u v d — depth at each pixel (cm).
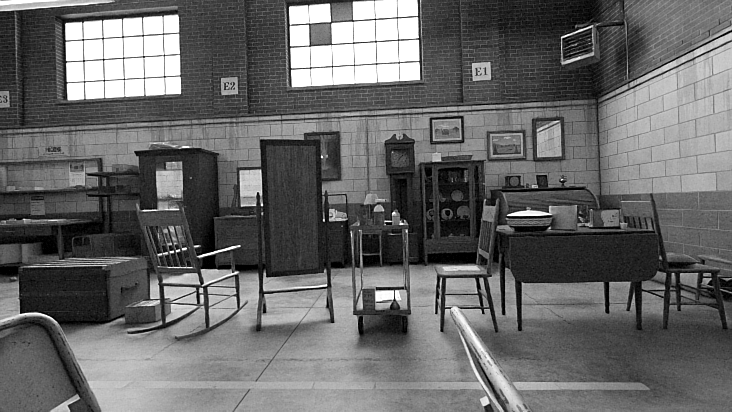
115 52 591.9
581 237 227.3
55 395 65.7
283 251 285.4
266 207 278.0
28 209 574.7
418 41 556.9
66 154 569.6
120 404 163.2
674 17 371.1
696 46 343.3
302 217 286.2
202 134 554.2
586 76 524.1
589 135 513.7
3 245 520.4
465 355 203.1
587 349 205.6
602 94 496.2
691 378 169.5
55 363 68.2
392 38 559.7
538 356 198.7
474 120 525.1
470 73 526.0
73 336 255.1
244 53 549.5
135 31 589.5
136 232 561.8
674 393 157.3
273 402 160.9
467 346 54.1
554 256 228.5
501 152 521.4
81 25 596.2
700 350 199.2
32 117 585.0
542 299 309.6
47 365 66.8
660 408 146.6
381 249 491.3
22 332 65.6
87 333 260.5
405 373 184.1
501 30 532.6
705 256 276.2
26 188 542.7
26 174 575.0
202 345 230.7
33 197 573.8
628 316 259.0
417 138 531.0
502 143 521.2
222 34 552.5
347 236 538.3
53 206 571.6
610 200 489.8
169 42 585.3
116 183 564.1
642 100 421.9
